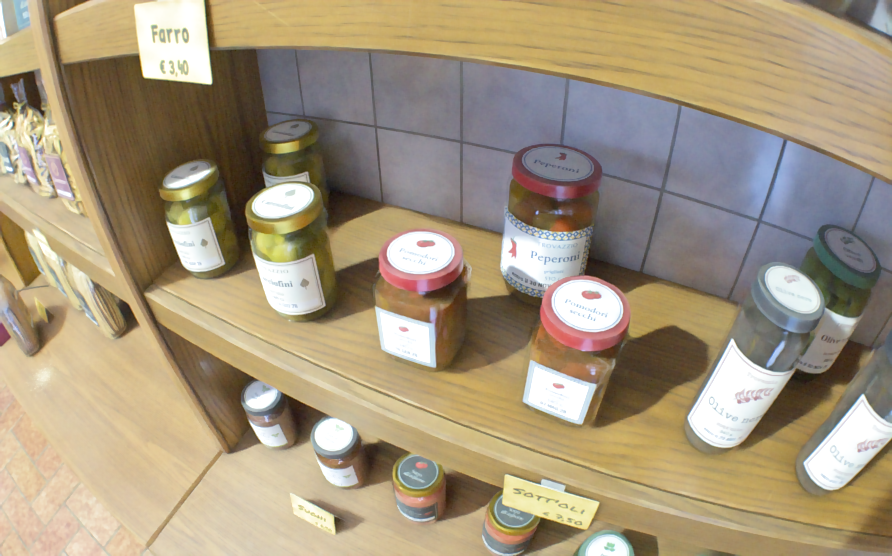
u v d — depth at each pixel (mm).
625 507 322
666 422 362
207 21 221
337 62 508
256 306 473
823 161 333
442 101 486
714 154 389
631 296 473
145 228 476
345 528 625
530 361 337
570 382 327
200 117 502
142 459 684
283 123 527
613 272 501
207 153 531
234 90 536
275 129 516
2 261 1114
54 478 1466
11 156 683
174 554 566
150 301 494
